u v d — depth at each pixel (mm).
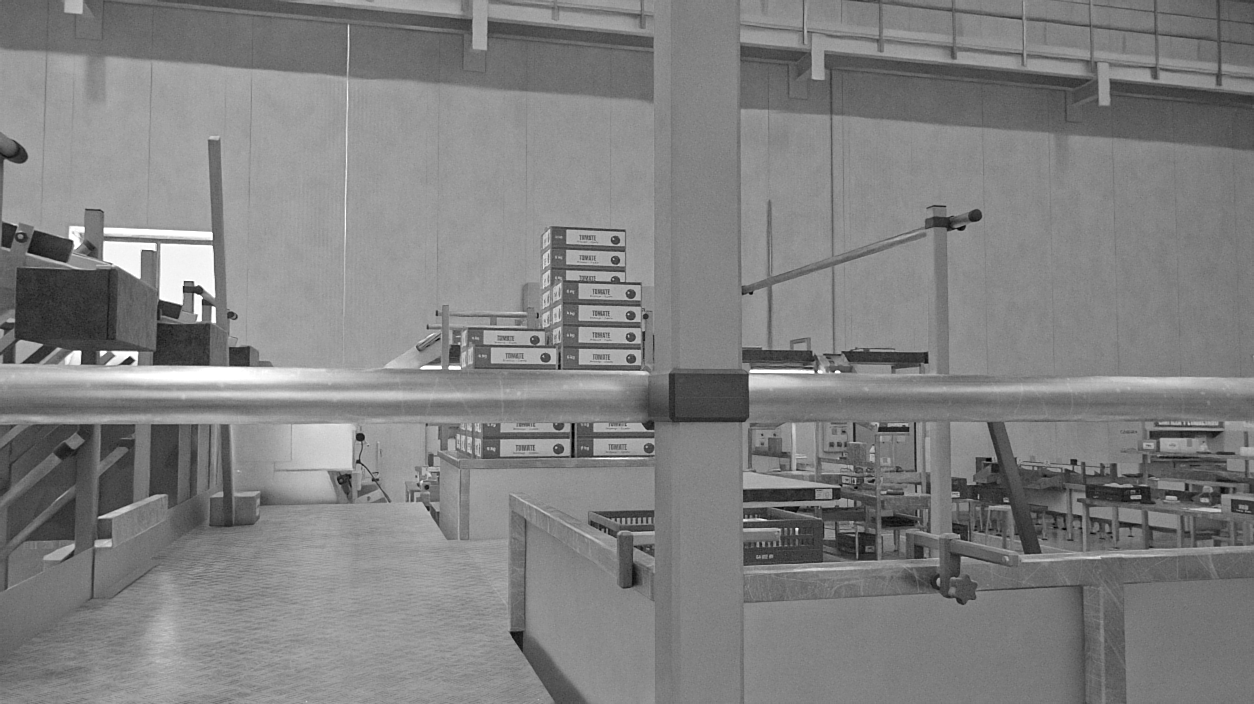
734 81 626
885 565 1337
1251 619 1525
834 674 1350
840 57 14700
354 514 5419
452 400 621
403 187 13099
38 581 2460
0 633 2205
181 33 12519
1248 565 1480
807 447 14321
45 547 6192
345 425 6673
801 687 1338
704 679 601
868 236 14741
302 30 12886
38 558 6191
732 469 612
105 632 2507
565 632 2024
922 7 14384
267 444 6451
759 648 1326
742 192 14282
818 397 682
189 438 4606
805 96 14586
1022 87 15538
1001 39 15490
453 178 13268
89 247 2961
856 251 3564
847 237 14655
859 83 14839
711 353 613
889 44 14315
